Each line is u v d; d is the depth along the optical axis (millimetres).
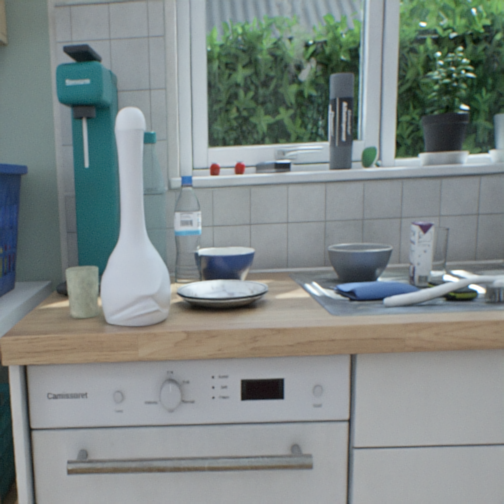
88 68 1311
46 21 1543
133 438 1115
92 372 1093
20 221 1631
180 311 1181
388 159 1697
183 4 1653
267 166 1614
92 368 1092
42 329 1087
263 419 1094
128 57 1540
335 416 1087
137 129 1055
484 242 1577
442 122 1548
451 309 1068
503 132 1573
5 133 1594
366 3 1665
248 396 1087
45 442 1124
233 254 1380
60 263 1645
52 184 1611
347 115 1560
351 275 1388
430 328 1009
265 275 1562
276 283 1438
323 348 1023
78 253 1504
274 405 1088
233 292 1275
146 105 1558
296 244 1600
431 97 1619
